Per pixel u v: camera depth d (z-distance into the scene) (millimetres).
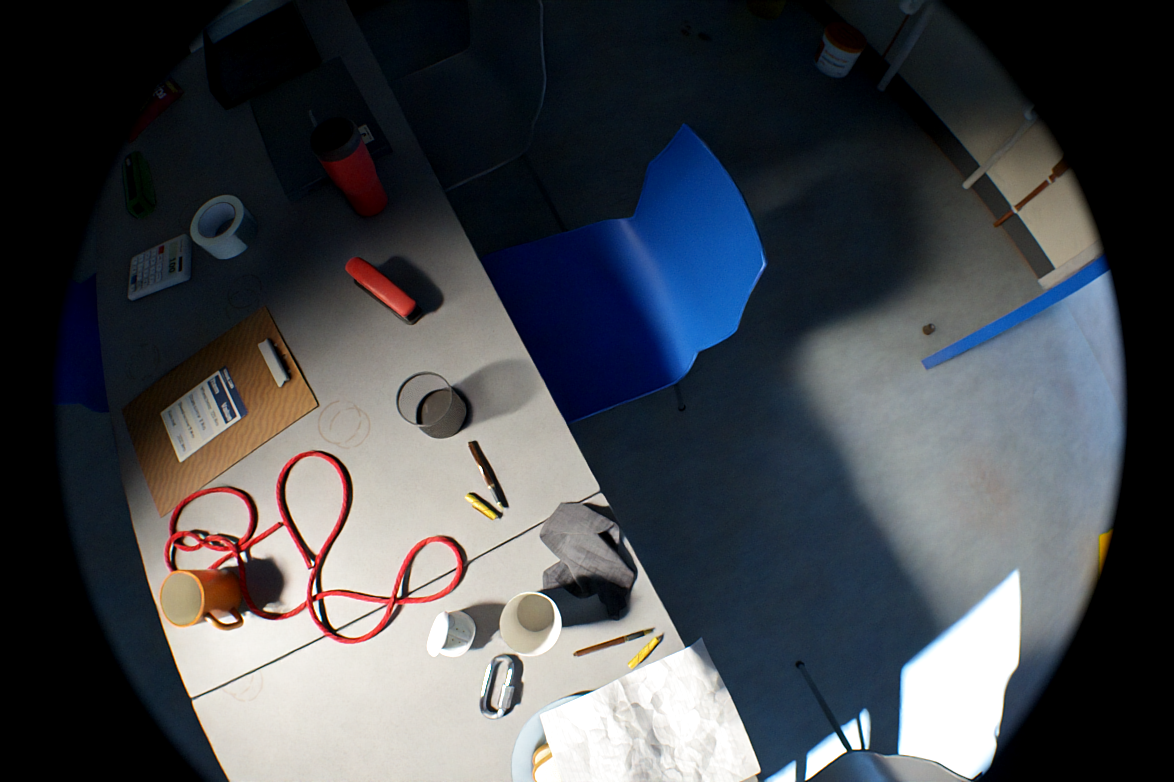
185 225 838
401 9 2006
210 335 779
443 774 620
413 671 657
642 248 1138
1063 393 1616
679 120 1859
